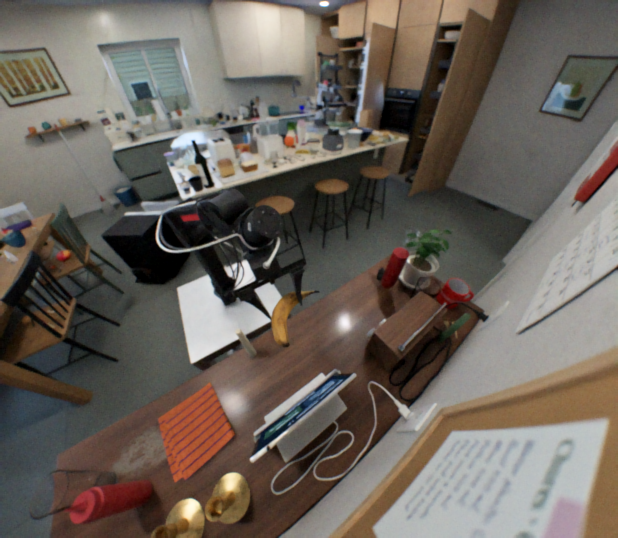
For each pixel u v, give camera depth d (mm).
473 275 1870
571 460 75
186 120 3142
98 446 434
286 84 3684
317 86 2475
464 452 153
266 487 398
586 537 53
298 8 2769
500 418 152
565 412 101
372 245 2226
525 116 2156
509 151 2450
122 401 1161
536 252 696
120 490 314
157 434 464
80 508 250
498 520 80
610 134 1049
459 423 204
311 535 259
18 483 816
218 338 704
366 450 443
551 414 109
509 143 2412
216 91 3138
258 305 391
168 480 400
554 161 2112
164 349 1419
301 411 394
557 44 1649
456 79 1914
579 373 108
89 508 256
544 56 1772
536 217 2439
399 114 3188
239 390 545
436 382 496
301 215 2309
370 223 2540
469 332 665
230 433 467
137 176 2741
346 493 319
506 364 253
